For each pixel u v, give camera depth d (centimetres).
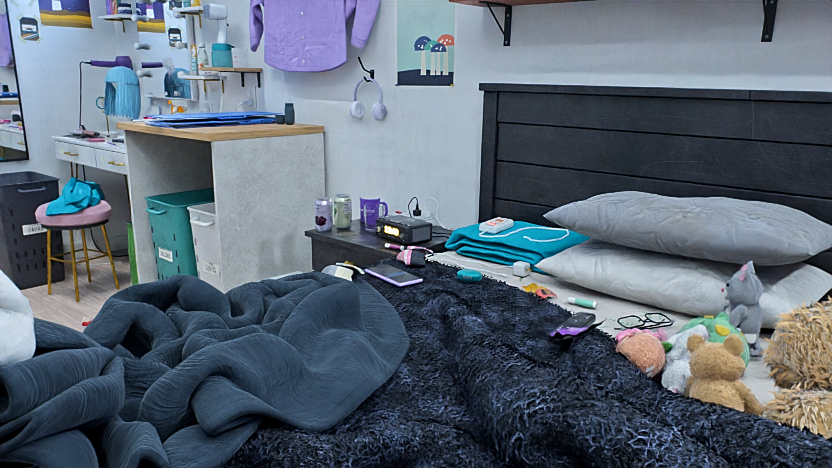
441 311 133.4
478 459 83.5
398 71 244.7
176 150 299.4
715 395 86.4
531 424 76.1
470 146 229.6
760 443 68.3
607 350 98.6
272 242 265.4
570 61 199.0
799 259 124.0
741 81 169.1
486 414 84.9
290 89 287.7
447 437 83.7
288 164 264.7
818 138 154.1
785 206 149.2
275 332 109.2
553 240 179.5
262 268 263.8
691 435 74.1
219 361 81.8
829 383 86.9
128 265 374.3
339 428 91.0
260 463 78.1
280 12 269.5
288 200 268.1
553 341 120.4
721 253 133.9
